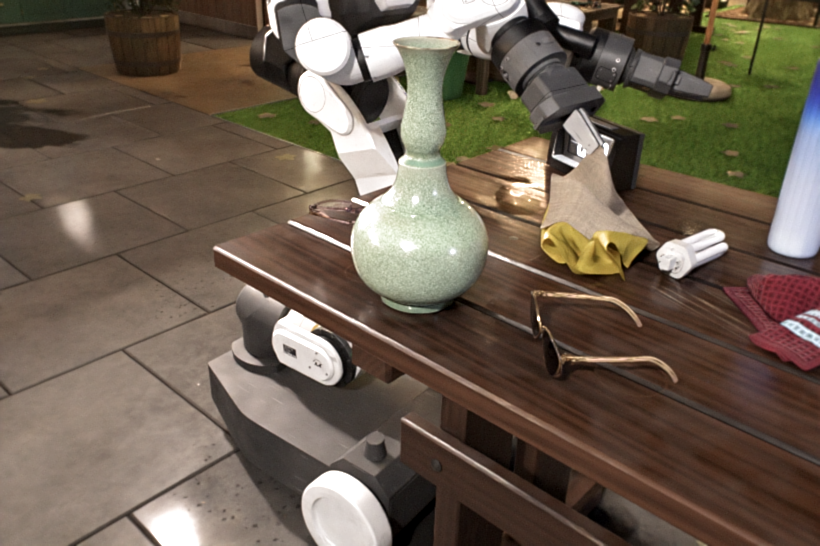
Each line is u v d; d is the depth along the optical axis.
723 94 4.983
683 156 3.893
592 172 1.035
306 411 1.621
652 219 1.132
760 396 0.730
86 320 2.270
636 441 0.664
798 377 0.762
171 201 3.157
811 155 0.959
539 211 1.149
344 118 1.304
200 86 5.027
